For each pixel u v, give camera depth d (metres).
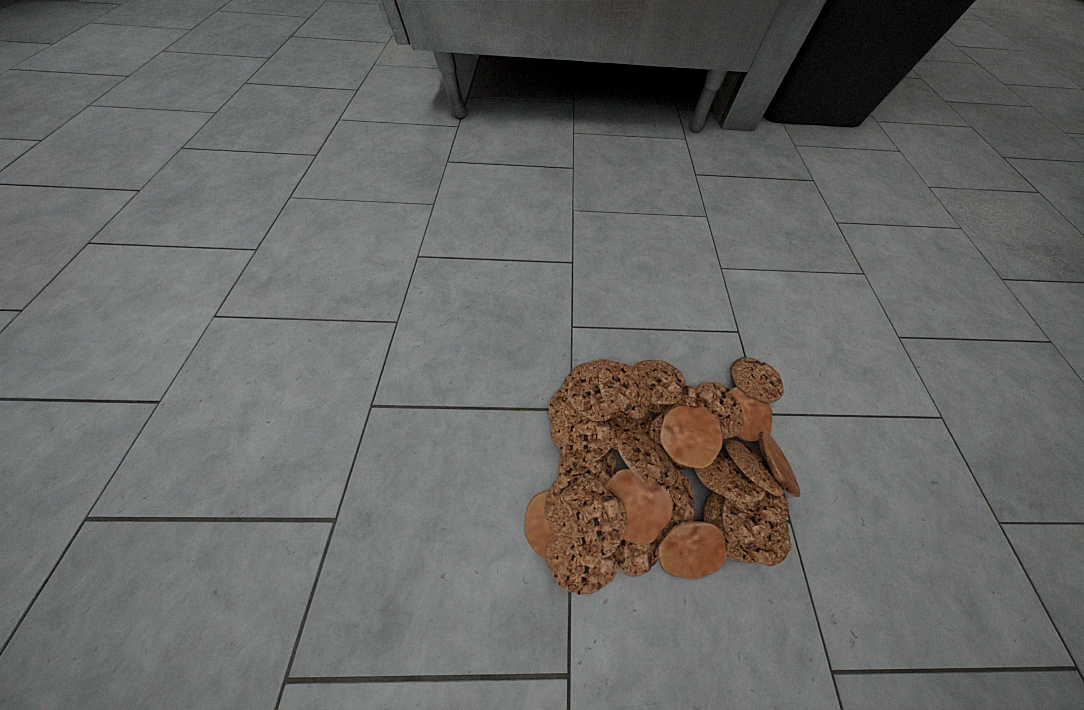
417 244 0.620
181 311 0.526
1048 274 0.669
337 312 0.540
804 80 0.797
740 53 0.678
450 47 0.673
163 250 0.582
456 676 0.340
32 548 0.371
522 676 0.343
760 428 0.470
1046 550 0.425
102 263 0.562
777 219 0.707
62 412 0.443
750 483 0.395
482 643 0.353
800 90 0.818
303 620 0.355
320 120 0.794
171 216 0.621
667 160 0.789
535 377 0.503
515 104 0.874
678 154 0.804
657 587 0.384
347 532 0.394
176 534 0.385
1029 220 0.751
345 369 0.493
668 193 0.730
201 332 0.510
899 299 0.617
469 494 0.421
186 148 0.720
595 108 0.886
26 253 0.564
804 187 0.766
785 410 0.499
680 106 0.914
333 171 0.707
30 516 0.386
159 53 0.907
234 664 0.335
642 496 0.379
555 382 0.501
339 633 0.350
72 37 0.922
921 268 0.659
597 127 0.842
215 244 0.595
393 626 0.355
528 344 0.530
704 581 0.389
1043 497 0.457
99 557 0.371
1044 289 0.649
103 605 0.351
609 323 0.557
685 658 0.355
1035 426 0.507
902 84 1.052
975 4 1.479
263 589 0.365
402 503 0.412
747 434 0.464
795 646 0.365
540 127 0.829
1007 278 0.658
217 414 0.452
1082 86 1.116
